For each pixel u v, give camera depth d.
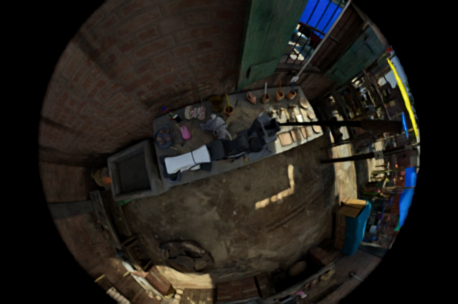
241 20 0.308
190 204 1.522
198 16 0.246
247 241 1.423
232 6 0.222
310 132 0.921
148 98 0.639
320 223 1.476
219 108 0.896
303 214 1.528
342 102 1.142
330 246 1.161
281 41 0.390
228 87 0.875
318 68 0.800
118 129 0.757
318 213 1.525
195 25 0.292
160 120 0.884
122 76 0.356
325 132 1.853
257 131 0.638
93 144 0.667
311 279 0.541
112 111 0.527
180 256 0.943
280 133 0.902
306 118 0.948
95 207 0.801
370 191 1.209
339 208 1.381
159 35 0.268
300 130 0.918
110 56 0.201
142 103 0.652
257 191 1.601
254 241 1.424
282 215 1.526
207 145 0.400
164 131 0.863
